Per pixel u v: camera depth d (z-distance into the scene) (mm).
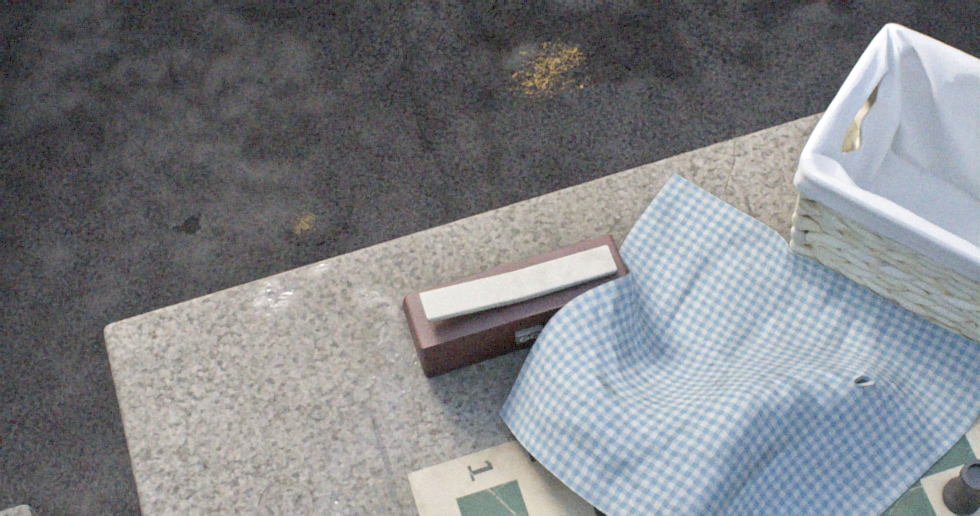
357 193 2080
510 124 2124
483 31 2202
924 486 1106
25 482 1899
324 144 2120
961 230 1184
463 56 2182
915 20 2184
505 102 2142
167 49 2207
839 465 1101
